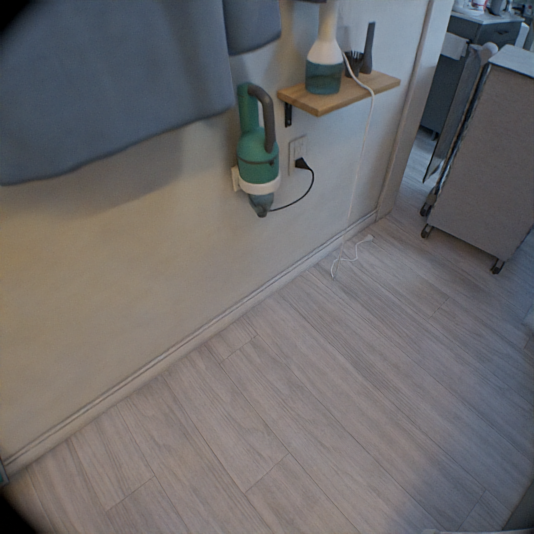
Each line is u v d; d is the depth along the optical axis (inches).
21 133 15.04
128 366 41.07
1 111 13.74
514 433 40.68
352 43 33.74
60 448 39.09
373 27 31.32
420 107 51.27
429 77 47.49
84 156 18.40
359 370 47.27
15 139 15.07
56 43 13.91
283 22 26.78
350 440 40.99
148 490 36.64
